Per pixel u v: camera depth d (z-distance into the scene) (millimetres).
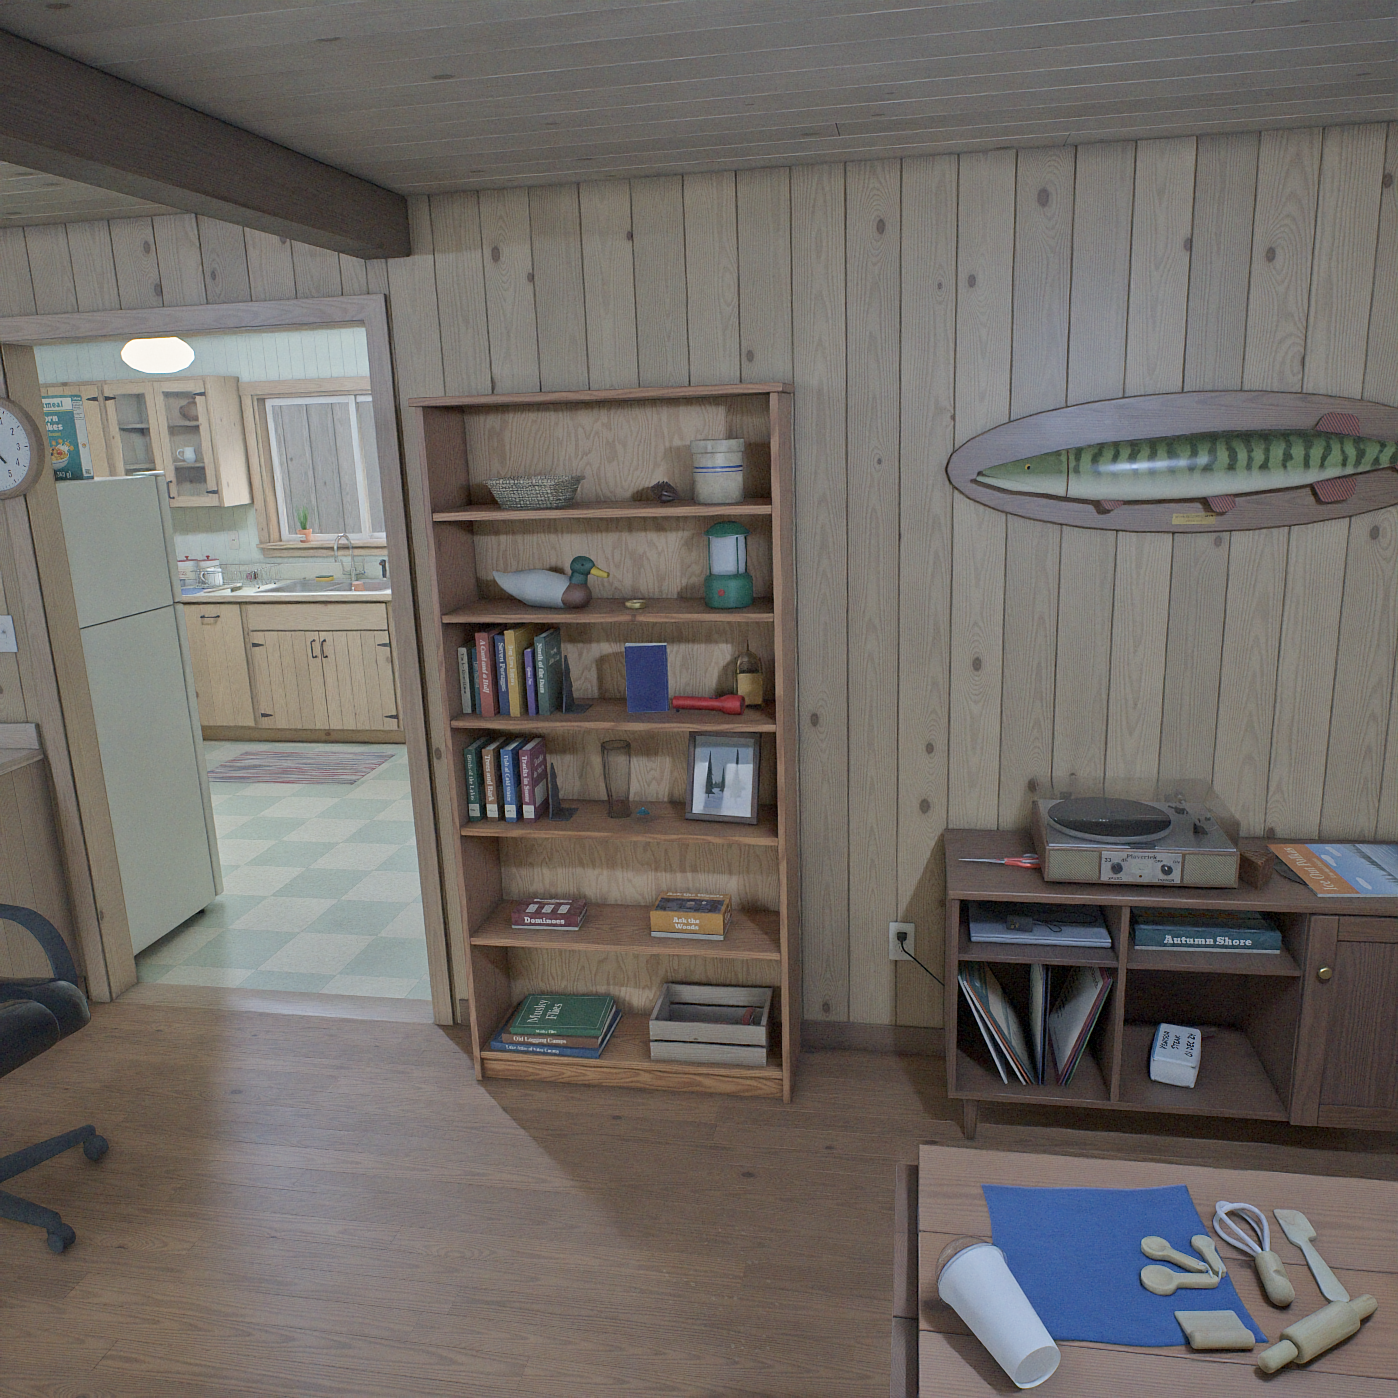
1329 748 2939
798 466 3010
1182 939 2757
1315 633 2878
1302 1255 1462
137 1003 3813
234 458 7007
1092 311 2793
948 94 2239
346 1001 3767
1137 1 1755
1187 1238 1498
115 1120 3161
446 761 3402
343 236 2706
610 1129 3042
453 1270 2552
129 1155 3003
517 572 3052
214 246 3153
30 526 3462
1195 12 1813
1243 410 2764
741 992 3337
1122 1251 1480
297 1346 2354
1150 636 2952
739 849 3267
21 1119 3180
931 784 3152
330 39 1794
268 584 7107
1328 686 2903
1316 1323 1307
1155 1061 2871
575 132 2427
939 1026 3321
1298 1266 1444
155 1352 2351
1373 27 1916
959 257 2818
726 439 2927
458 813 3100
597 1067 3234
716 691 3166
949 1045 2849
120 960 3868
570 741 3281
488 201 2990
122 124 1939
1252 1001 3023
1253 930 2745
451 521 3034
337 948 4169
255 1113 3171
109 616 3937
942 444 2932
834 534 3035
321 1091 3266
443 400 2818
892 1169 2839
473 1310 2434
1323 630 2873
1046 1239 1507
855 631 3088
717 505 2810
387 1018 3655
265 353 6976
